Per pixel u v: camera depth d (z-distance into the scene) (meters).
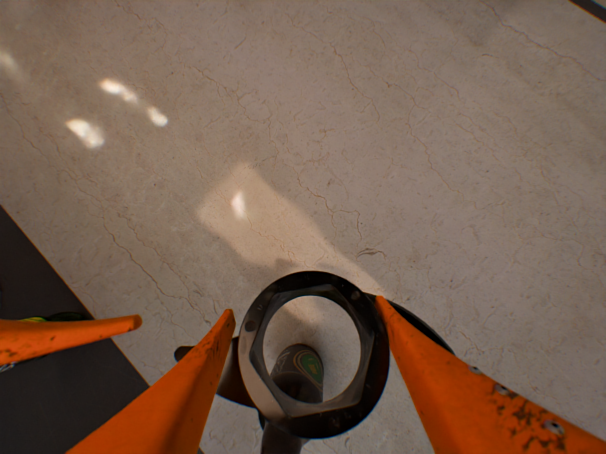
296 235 0.423
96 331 0.071
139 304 0.440
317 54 0.452
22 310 0.463
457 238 0.395
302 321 0.408
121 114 0.482
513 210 0.391
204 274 0.433
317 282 0.110
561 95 0.401
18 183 0.490
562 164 0.390
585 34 0.406
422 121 0.420
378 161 0.421
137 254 0.449
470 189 0.401
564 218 0.382
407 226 0.405
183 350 0.120
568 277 0.374
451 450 0.059
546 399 0.361
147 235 0.451
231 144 0.452
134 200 0.461
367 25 0.447
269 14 0.470
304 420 0.089
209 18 0.482
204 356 0.088
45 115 0.499
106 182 0.470
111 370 0.434
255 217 0.433
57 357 0.446
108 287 0.449
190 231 0.443
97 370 0.436
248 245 0.430
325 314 0.405
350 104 0.436
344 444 0.383
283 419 0.090
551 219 0.384
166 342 0.428
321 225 0.420
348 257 0.410
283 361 0.332
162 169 0.461
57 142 0.490
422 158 0.414
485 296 0.383
